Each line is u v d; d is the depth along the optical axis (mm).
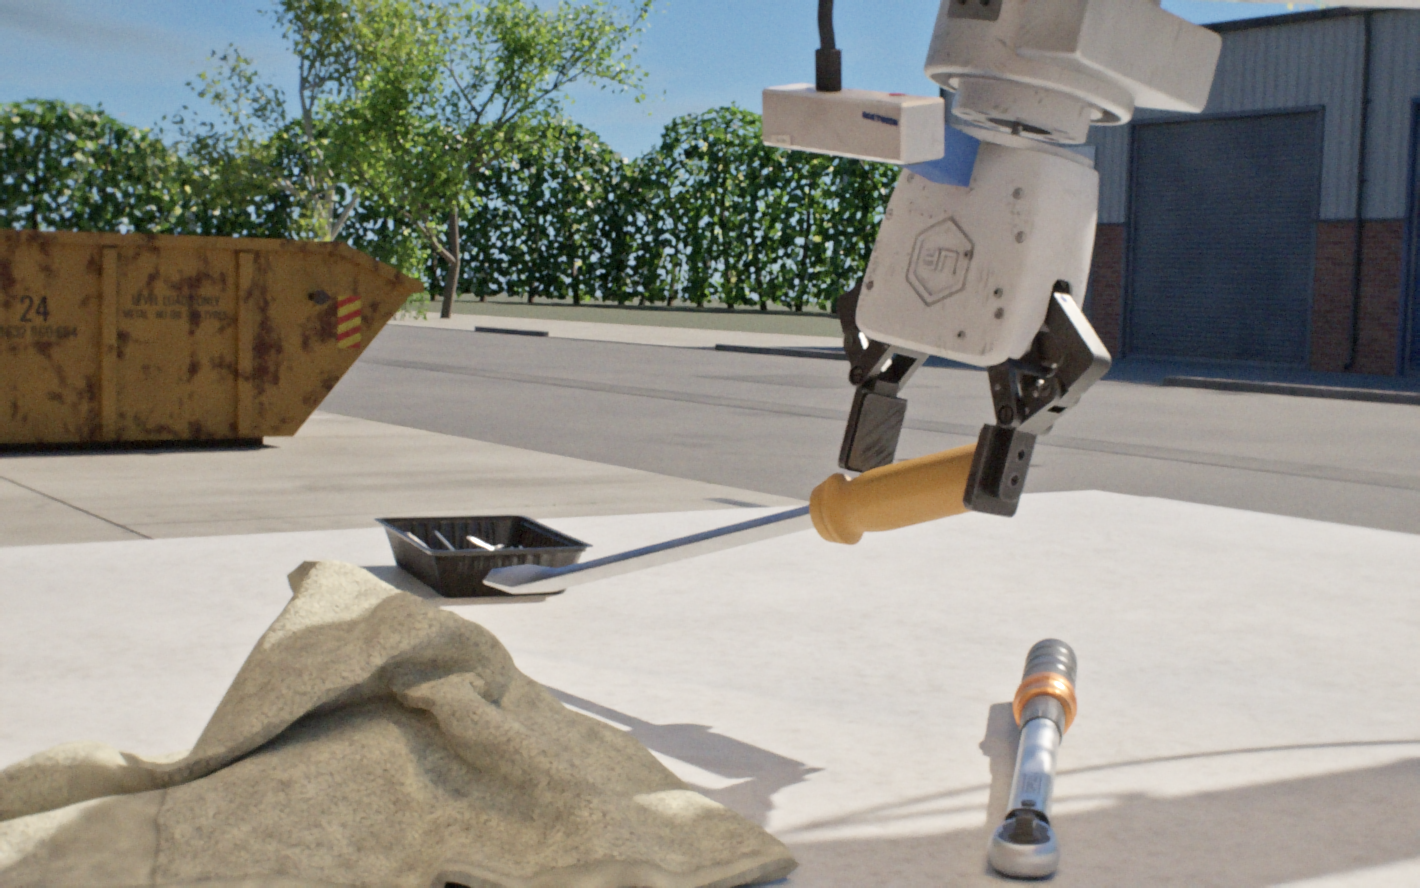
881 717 894
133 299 10213
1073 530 1628
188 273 10368
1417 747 863
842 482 910
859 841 692
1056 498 1881
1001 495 845
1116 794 767
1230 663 1051
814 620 1151
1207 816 738
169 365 10351
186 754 751
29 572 1251
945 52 850
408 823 646
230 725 661
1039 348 864
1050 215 832
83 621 1082
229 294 10505
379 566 1318
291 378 10743
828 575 1333
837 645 1072
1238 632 1150
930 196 872
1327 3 873
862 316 895
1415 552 1545
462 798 655
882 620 1157
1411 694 980
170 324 10336
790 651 1051
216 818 626
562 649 1038
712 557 1406
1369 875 668
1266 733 883
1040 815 682
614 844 615
